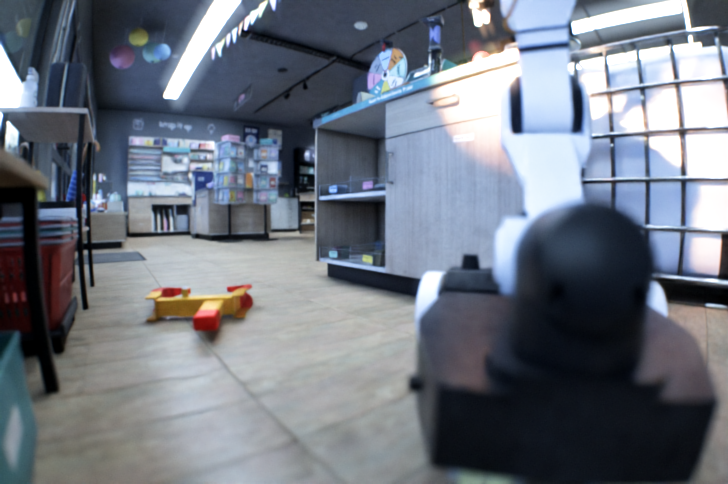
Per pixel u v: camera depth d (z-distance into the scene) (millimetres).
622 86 1341
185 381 658
